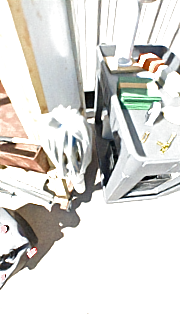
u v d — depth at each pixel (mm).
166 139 412
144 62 679
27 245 740
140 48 740
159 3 821
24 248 732
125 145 324
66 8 370
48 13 297
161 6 840
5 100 787
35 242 831
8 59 238
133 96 446
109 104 487
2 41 218
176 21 912
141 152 379
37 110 318
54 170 528
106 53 746
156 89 473
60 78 423
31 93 284
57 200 874
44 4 278
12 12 192
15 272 722
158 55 780
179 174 754
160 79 600
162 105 516
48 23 304
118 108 391
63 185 674
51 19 312
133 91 461
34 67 265
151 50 755
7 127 658
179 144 401
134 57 778
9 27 201
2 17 194
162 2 825
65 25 385
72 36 435
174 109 456
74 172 333
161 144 383
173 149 389
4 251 750
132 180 423
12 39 212
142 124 448
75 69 542
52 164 520
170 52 687
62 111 253
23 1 224
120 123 360
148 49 749
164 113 468
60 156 240
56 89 411
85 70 1123
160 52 764
